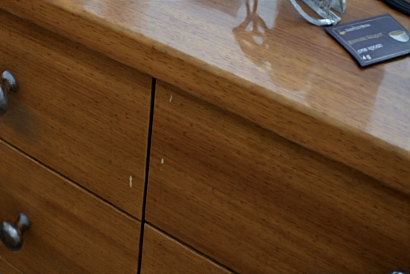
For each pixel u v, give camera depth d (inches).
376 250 13.82
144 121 16.67
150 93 16.04
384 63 14.13
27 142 20.75
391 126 12.23
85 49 16.75
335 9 15.53
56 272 23.97
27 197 22.53
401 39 14.81
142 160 17.50
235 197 15.90
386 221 13.26
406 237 13.12
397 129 12.16
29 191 22.23
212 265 17.82
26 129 20.41
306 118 12.69
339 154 12.58
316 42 14.72
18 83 19.44
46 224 22.62
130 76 16.17
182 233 17.96
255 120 13.57
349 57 14.26
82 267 22.52
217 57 13.97
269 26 15.21
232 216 16.31
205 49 14.22
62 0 15.79
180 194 17.19
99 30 15.27
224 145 15.27
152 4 15.81
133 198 18.60
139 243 19.60
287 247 15.58
